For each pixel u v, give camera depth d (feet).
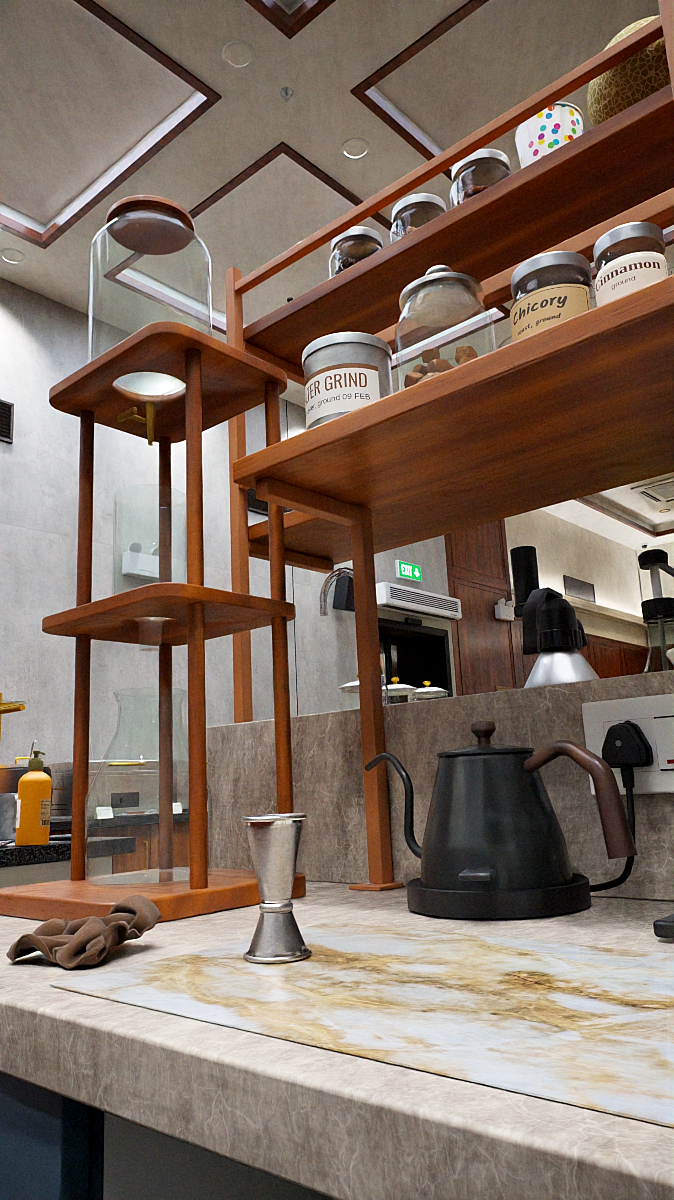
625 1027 1.224
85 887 2.817
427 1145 0.955
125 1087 1.325
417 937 2.006
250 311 19.829
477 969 1.640
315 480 2.987
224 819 3.703
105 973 1.764
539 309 2.446
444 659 26.833
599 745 2.572
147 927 2.023
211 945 2.055
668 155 3.196
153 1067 1.286
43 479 17.126
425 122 14.383
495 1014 1.323
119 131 14.267
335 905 2.639
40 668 16.332
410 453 2.782
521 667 30.379
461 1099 0.992
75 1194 1.498
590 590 35.881
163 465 3.716
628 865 2.387
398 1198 0.971
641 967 1.593
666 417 2.921
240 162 14.380
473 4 11.604
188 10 11.538
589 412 2.530
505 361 2.266
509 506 3.804
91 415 3.462
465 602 28.393
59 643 16.734
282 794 2.961
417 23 11.899
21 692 15.953
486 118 14.358
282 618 3.101
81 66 12.963
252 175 15.436
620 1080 1.015
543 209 3.467
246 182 15.607
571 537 35.624
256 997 1.502
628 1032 1.200
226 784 3.724
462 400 2.410
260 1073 1.139
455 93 13.804
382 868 3.010
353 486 3.065
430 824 2.468
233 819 3.664
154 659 18.384
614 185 3.345
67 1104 1.516
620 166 3.242
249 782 3.627
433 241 3.640
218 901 2.608
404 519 3.921
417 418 2.516
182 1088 1.237
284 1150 1.093
